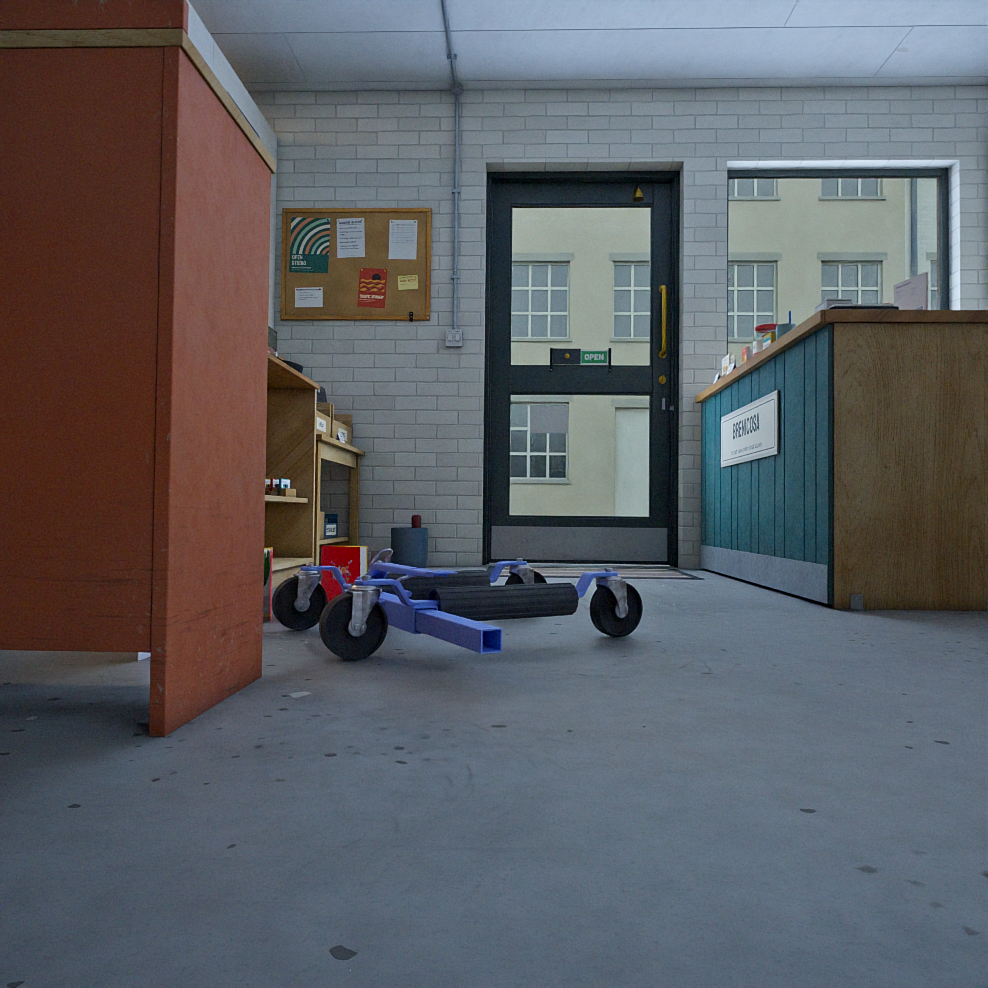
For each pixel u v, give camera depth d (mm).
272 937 481
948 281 4044
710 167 4002
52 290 925
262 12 3446
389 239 4036
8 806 689
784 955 467
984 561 2260
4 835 628
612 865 585
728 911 519
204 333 1006
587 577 1650
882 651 1547
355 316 4027
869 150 3976
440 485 4008
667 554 4127
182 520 947
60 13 932
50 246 927
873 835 646
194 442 979
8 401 923
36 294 926
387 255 4036
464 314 4027
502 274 4197
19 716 990
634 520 4138
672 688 1193
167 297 918
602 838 634
